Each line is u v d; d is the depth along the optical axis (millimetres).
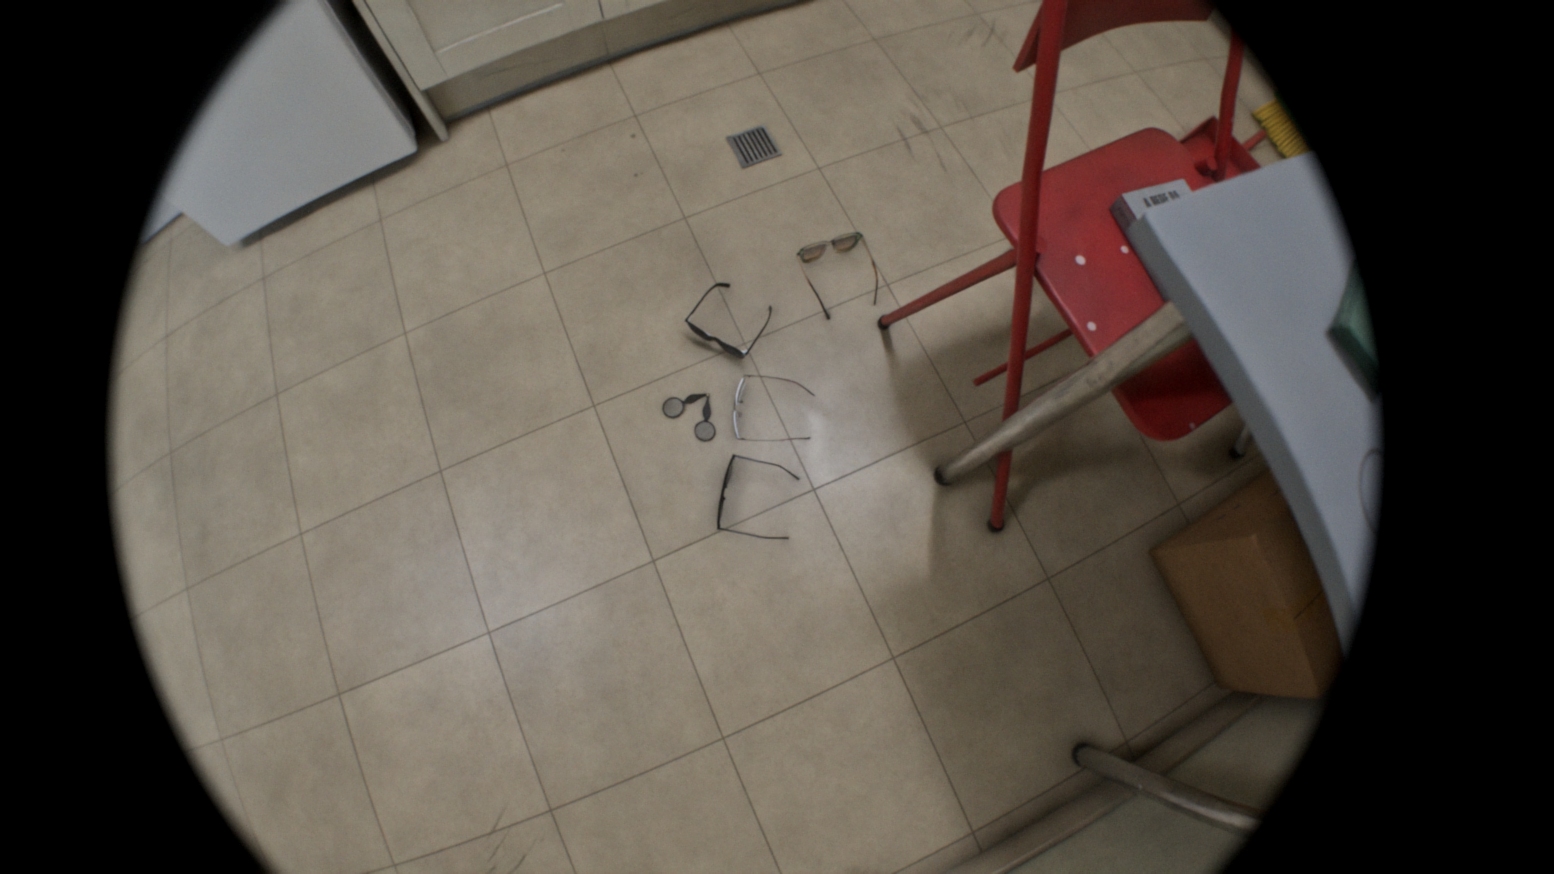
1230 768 740
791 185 1229
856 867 879
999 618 983
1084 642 968
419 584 1013
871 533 1027
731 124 1278
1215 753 803
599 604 1001
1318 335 333
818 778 920
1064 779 907
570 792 918
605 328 1144
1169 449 1058
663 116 1288
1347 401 320
